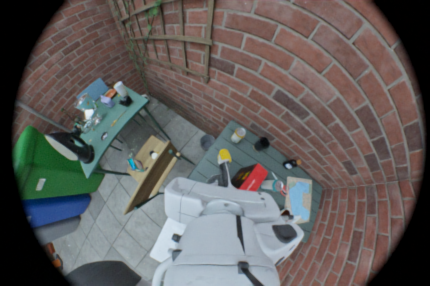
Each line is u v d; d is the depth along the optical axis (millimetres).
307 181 557
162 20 263
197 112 963
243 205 123
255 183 319
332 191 477
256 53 282
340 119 227
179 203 102
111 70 632
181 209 102
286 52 217
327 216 384
